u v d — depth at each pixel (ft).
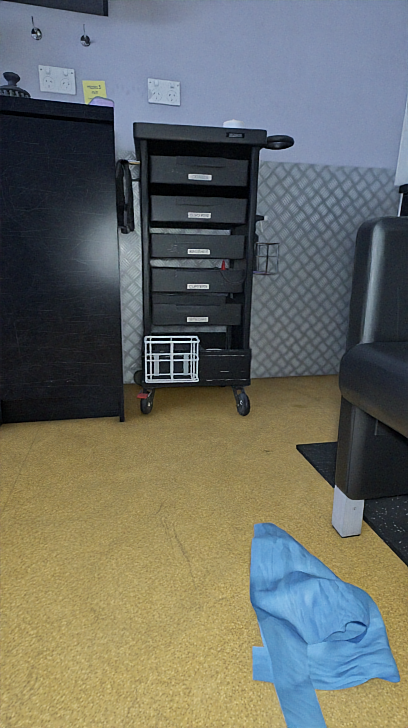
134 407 4.702
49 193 3.528
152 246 4.135
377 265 2.083
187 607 2.039
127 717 1.562
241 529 2.624
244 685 1.681
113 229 3.710
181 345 5.066
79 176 3.542
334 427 4.249
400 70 5.262
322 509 2.852
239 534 2.577
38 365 3.886
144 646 1.836
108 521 2.680
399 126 5.446
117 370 4.060
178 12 4.591
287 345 5.927
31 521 2.670
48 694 1.638
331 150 5.339
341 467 2.479
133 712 1.578
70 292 3.774
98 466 3.373
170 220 4.093
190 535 2.559
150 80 4.676
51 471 3.285
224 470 3.344
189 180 4.014
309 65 5.017
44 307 3.761
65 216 3.600
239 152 4.230
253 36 4.808
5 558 2.348
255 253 4.911
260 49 4.858
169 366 4.425
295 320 5.850
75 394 4.034
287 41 4.898
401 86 5.317
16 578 2.206
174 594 2.115
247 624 1.953
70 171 3.518
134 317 5.353
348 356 2.054
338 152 5.365
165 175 3.975
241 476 3.258
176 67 4.723
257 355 5.868
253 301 5.642
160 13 4.558
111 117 3.421
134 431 4.057
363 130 5.359
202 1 4.613
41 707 1.593
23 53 4.394
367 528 2.664
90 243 3.700
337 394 5.295
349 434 2.369
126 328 5.369
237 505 2.876
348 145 5.368
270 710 1.594
